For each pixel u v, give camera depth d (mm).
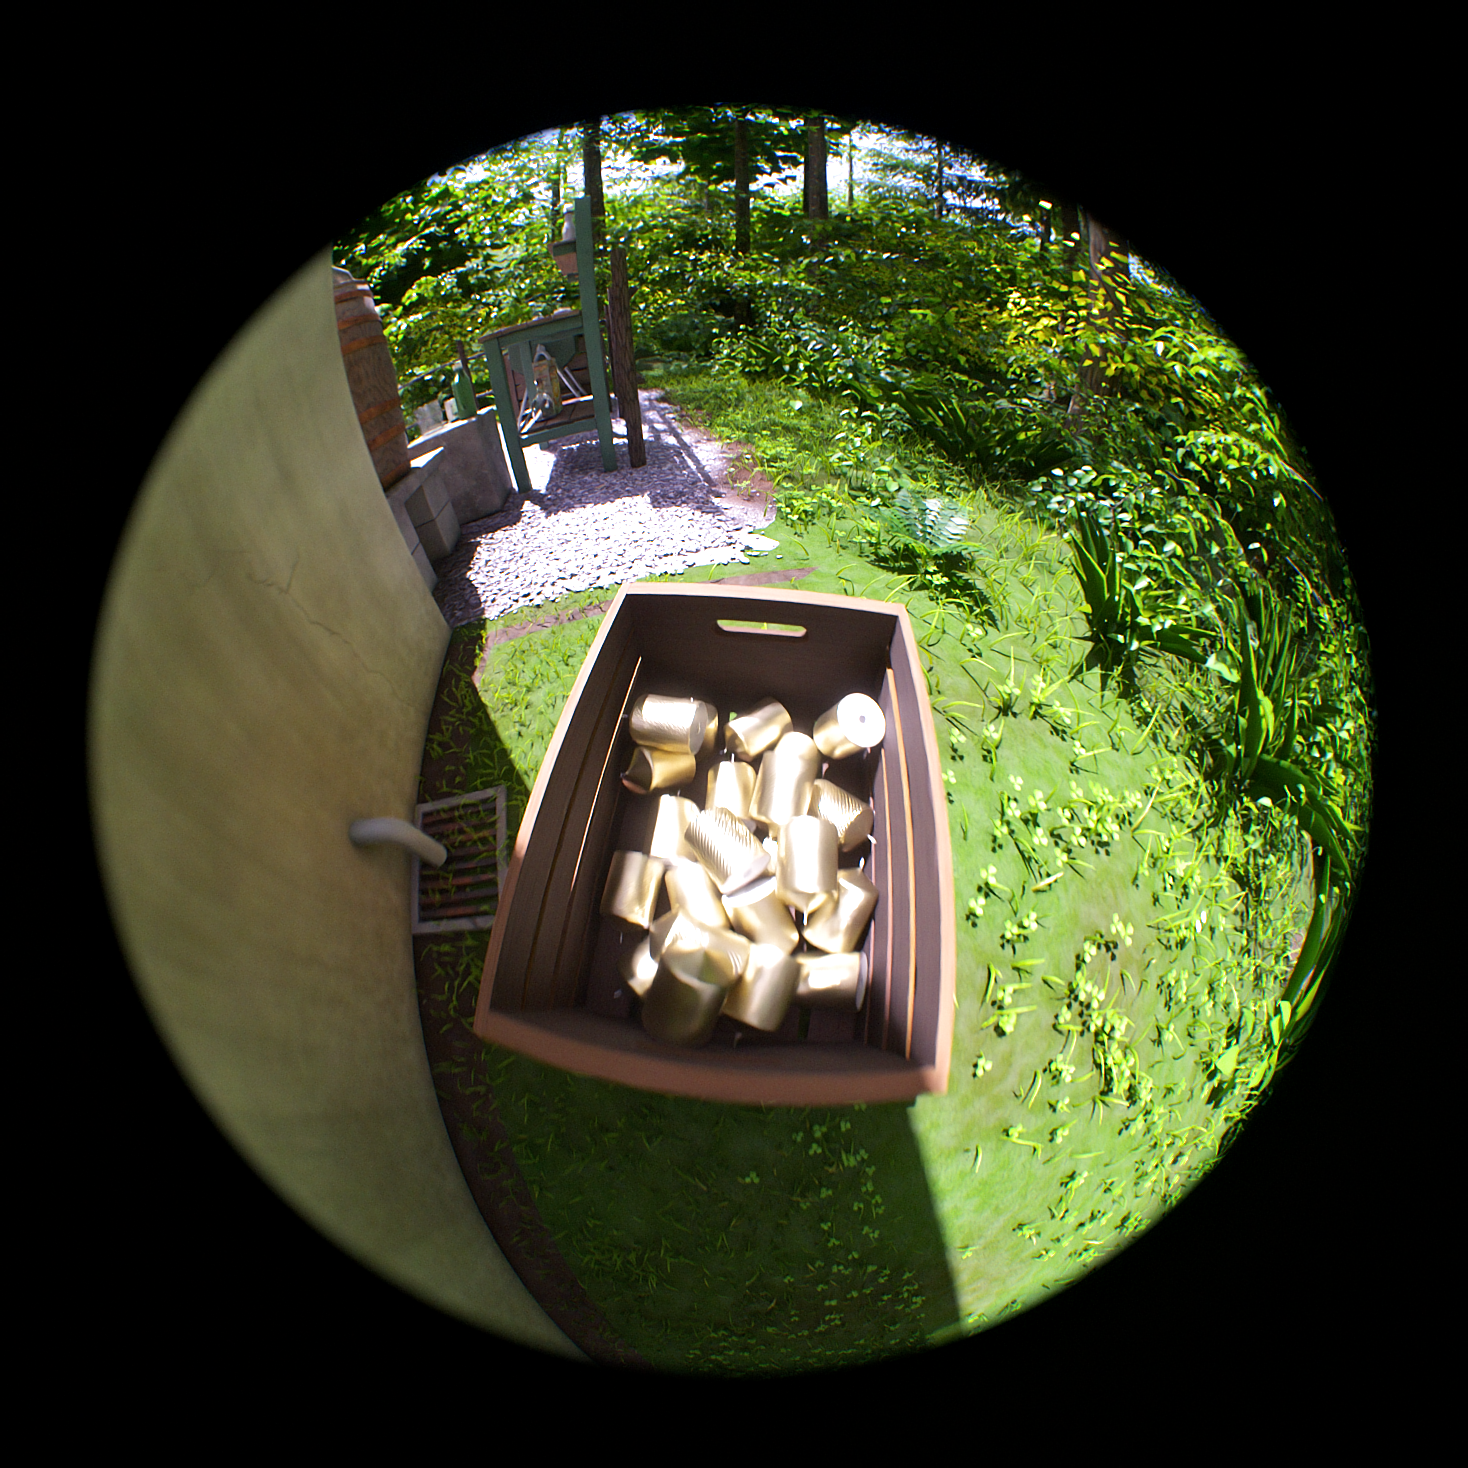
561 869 395
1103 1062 337
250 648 257
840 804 517
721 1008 328
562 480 1531
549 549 1151
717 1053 293
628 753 552
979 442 1416
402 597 691
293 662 353
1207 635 656
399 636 679
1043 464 1498
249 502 192
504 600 1012
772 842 506
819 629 528
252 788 253
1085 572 721
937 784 355
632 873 484
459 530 1288
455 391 935
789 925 453
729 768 567
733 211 7994
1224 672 506
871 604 496
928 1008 265
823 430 1952
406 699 692
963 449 1592
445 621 910
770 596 501
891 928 406
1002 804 639
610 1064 230
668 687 663
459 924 543
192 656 147
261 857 245
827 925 442
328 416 300
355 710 512
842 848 512
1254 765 470
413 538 931
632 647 566
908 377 1604
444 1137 314
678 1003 305
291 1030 179
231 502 154
